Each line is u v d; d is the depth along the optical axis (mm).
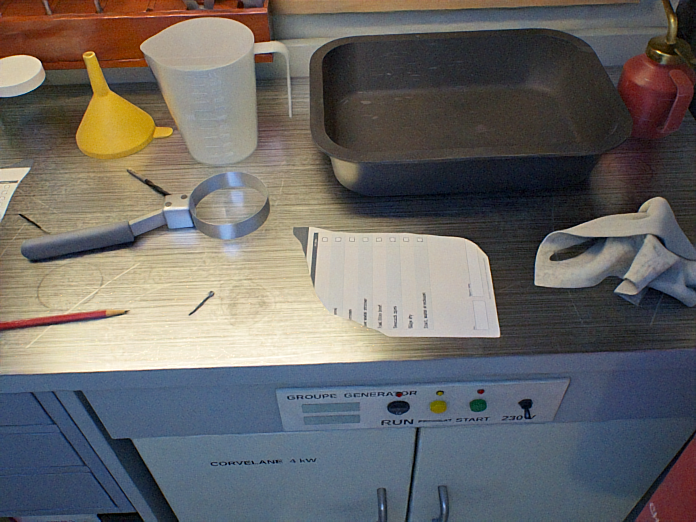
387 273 672
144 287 666
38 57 831
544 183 744
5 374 600
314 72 794
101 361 607
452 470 850
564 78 854
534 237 703
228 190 764
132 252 700
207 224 692
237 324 632
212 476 841
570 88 842
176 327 631
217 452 790
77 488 829
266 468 828
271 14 847
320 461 818
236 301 652
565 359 611
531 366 619
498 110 856
